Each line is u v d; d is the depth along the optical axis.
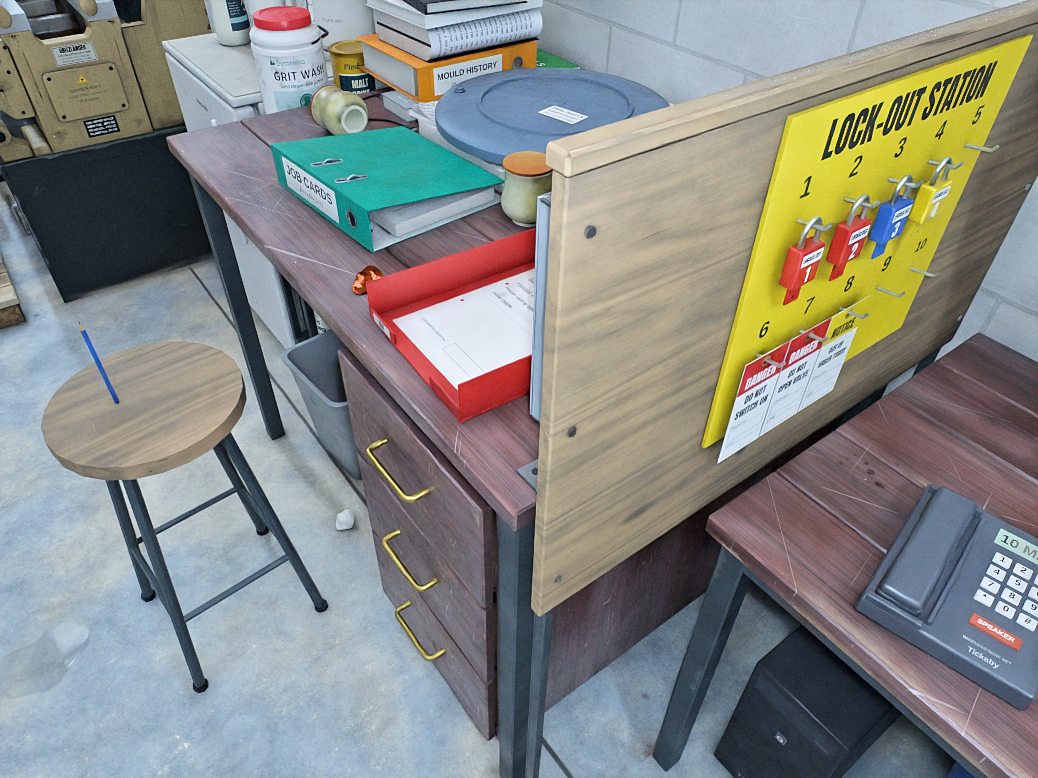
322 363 1.924
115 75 2.275
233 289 1.717
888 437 1.050
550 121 1.378
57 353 2.317
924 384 1.140
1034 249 1.147
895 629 0.811
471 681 1.231
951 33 0.702
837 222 0.761
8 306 2.382
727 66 1.470
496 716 1.297
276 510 1.862
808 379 0.920
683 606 1.528
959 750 0.747
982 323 1.258
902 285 0.976
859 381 1.107
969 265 1.122
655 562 1.286
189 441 1.171
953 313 1.208
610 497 0.807
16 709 1.472
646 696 1.515
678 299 0.667
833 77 0.616
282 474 1.954
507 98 1.462
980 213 1.025
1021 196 1.092
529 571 0.919
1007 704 0.758
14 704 1.480
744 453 0.980
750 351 0.804
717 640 1.080
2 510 1.847
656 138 0.524
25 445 2.016
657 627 1.499
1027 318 1.196
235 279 1.706
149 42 2.316
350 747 1.428
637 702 1.505
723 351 0.779
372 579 1.715
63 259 2.440
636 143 0.514
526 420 0.891
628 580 1.255
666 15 1.542
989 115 0.846
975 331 1.273
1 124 2.203
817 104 0.631
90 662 1.549
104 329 2.414
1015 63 0.811
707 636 1.089
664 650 1.593
